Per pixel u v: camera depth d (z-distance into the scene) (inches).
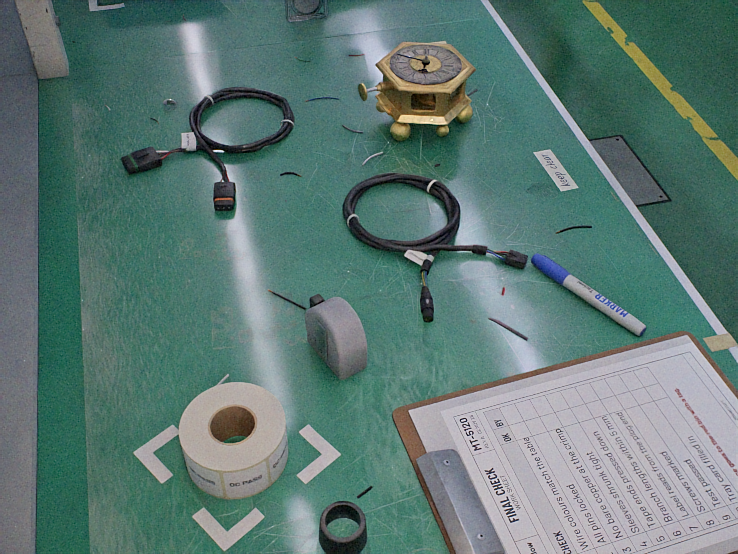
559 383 32.34
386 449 30.41
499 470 29.70
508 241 37.95
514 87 46.35
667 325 34.67
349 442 30.59
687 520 28.52
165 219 38.62
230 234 38.00
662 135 96.26
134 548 27.72
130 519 28.42
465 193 40.19
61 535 28.01
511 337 34.10
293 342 33.75
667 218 86.61
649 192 89.29
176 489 29.20
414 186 40.39
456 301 35.40
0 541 27.89
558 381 32.41
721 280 80.67
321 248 37.47
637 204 87.95
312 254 37.20
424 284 35.57
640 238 38.21
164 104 44.22
